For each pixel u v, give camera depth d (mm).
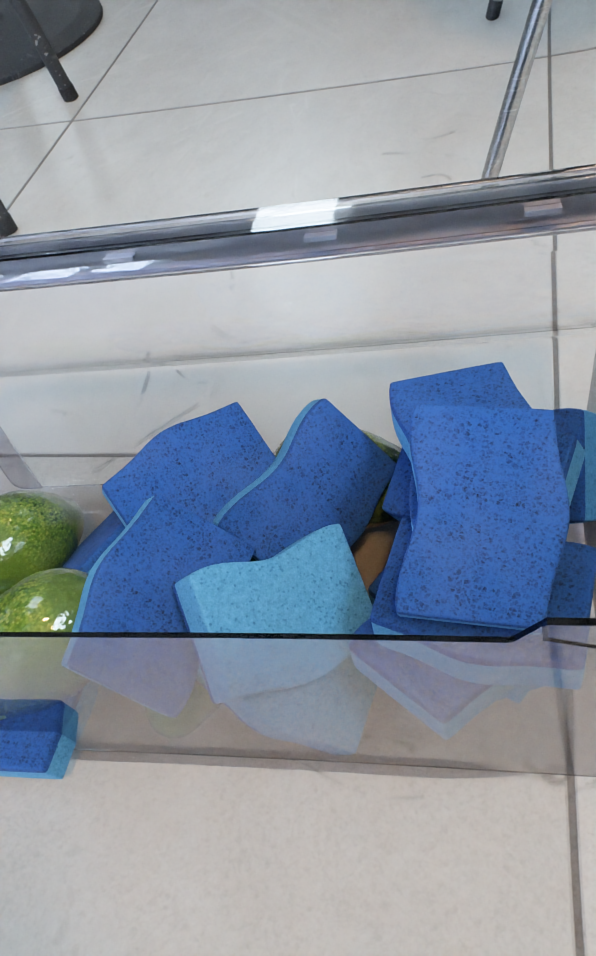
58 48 1349
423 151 904
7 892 453
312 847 434
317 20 1225
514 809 426
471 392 430
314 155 952
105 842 460
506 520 356
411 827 431
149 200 963
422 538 360
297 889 422
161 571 422
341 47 1141
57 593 427
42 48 1155
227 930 417
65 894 446
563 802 424
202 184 962
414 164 890
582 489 450
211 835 450
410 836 428
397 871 418
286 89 1088
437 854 419
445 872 413
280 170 945
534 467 359
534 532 353
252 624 404
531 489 357
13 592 435
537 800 427
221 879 433
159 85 1188
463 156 879
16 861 464
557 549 350
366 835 433
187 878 437
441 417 370
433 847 422
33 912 443
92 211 974
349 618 432
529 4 1095
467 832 423
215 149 1016
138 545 419
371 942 400
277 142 993
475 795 435
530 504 356
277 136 1004
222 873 435
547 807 424
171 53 1262
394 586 399
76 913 438
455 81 1000
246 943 411
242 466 490
